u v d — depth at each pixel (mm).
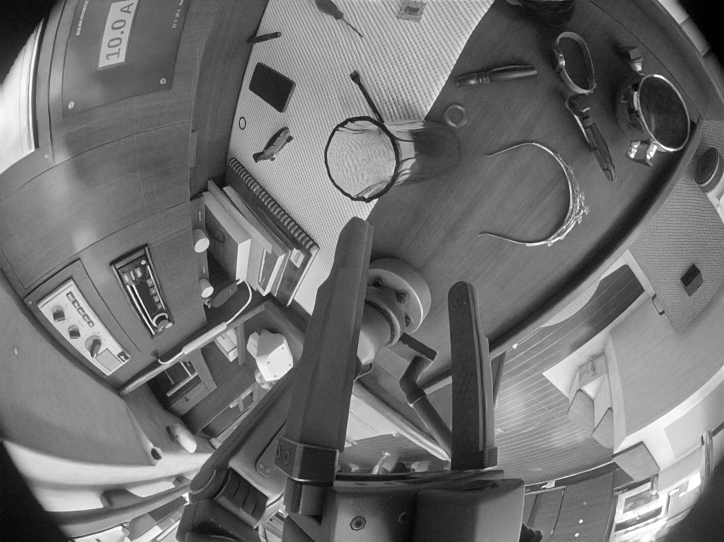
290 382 254
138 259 274
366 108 352
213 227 597
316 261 572
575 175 238
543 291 326
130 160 188
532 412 1252
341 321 82
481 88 256
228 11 278
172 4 91
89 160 135
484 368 113
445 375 495
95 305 225
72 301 171
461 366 119
